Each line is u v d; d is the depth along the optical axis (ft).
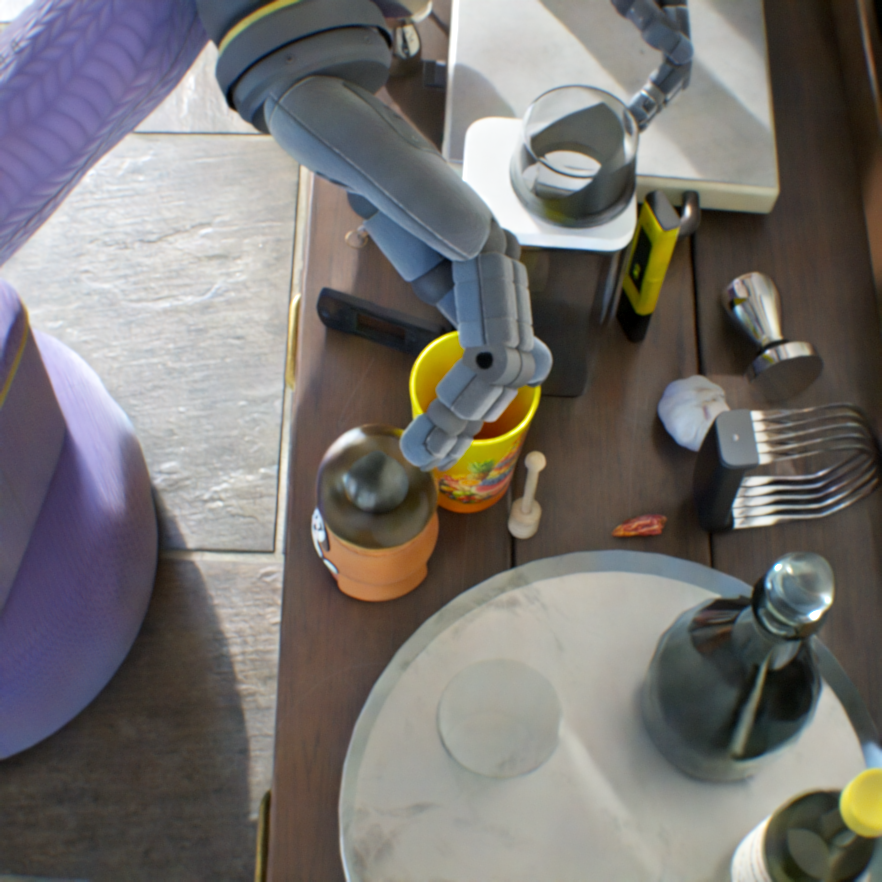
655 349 3.828
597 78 3.992
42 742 6.052
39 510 5.830
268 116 1.836
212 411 6.701
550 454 3.697
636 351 3.824
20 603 5.675
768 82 4.032
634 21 3.135
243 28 1.839
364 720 3.352
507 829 3.300
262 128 1.925
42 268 6.976
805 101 4.184
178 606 6.322
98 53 1.916
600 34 4.057
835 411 3.776
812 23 4.309
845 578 3.589
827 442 3.739
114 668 6.132
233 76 1.845
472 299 1.829
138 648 6.238
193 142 7.298
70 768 6.013
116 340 6.831
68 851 5.869
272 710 6.153
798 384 3.735
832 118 4.163
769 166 3.896
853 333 3.872
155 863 5.868
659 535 3.619
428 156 1.819
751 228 3.994
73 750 6.045
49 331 6.839
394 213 1.787
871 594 3.574
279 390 6.756
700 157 3.898
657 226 3.398
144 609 6.255
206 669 6.213
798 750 3.394
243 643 6.266
